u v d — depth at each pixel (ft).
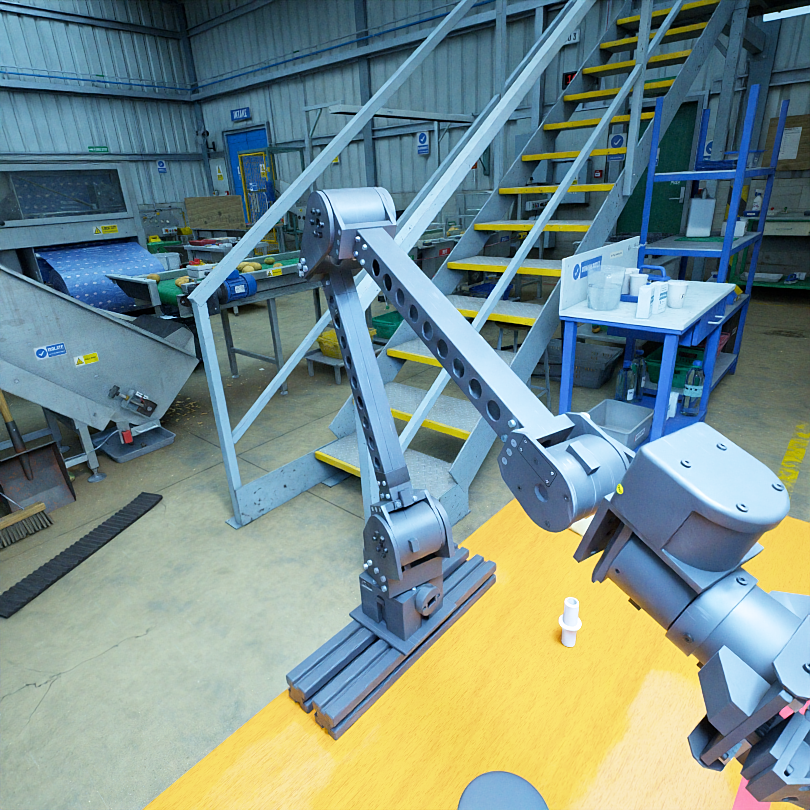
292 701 2.240
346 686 2.168
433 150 27.349
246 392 12.623
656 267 7.917
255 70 33.403
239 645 5.601
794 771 0.830
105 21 34.052
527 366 8.022
